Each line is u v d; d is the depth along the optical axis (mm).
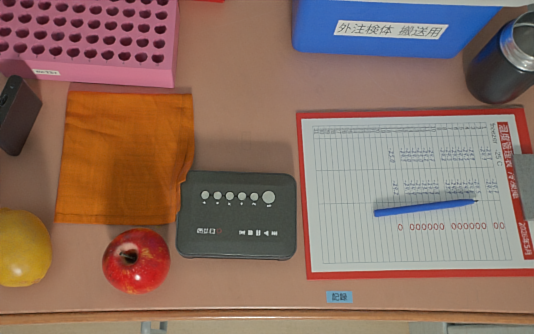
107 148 708
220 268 674
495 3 607
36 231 622
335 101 753
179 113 729
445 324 1230
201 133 727
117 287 615
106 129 716
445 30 705
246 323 1483
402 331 1502
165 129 721
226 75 756
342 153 726
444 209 710
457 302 679
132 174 699
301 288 673
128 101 727
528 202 712
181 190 675
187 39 769
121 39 706
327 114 743
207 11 785
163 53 698
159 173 701
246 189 676
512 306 682
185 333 1467
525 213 708
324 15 676
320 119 739
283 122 739
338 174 717
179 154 708
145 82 730
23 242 606
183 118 727
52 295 654
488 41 718
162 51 699
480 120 752
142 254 606
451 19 680
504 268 692
